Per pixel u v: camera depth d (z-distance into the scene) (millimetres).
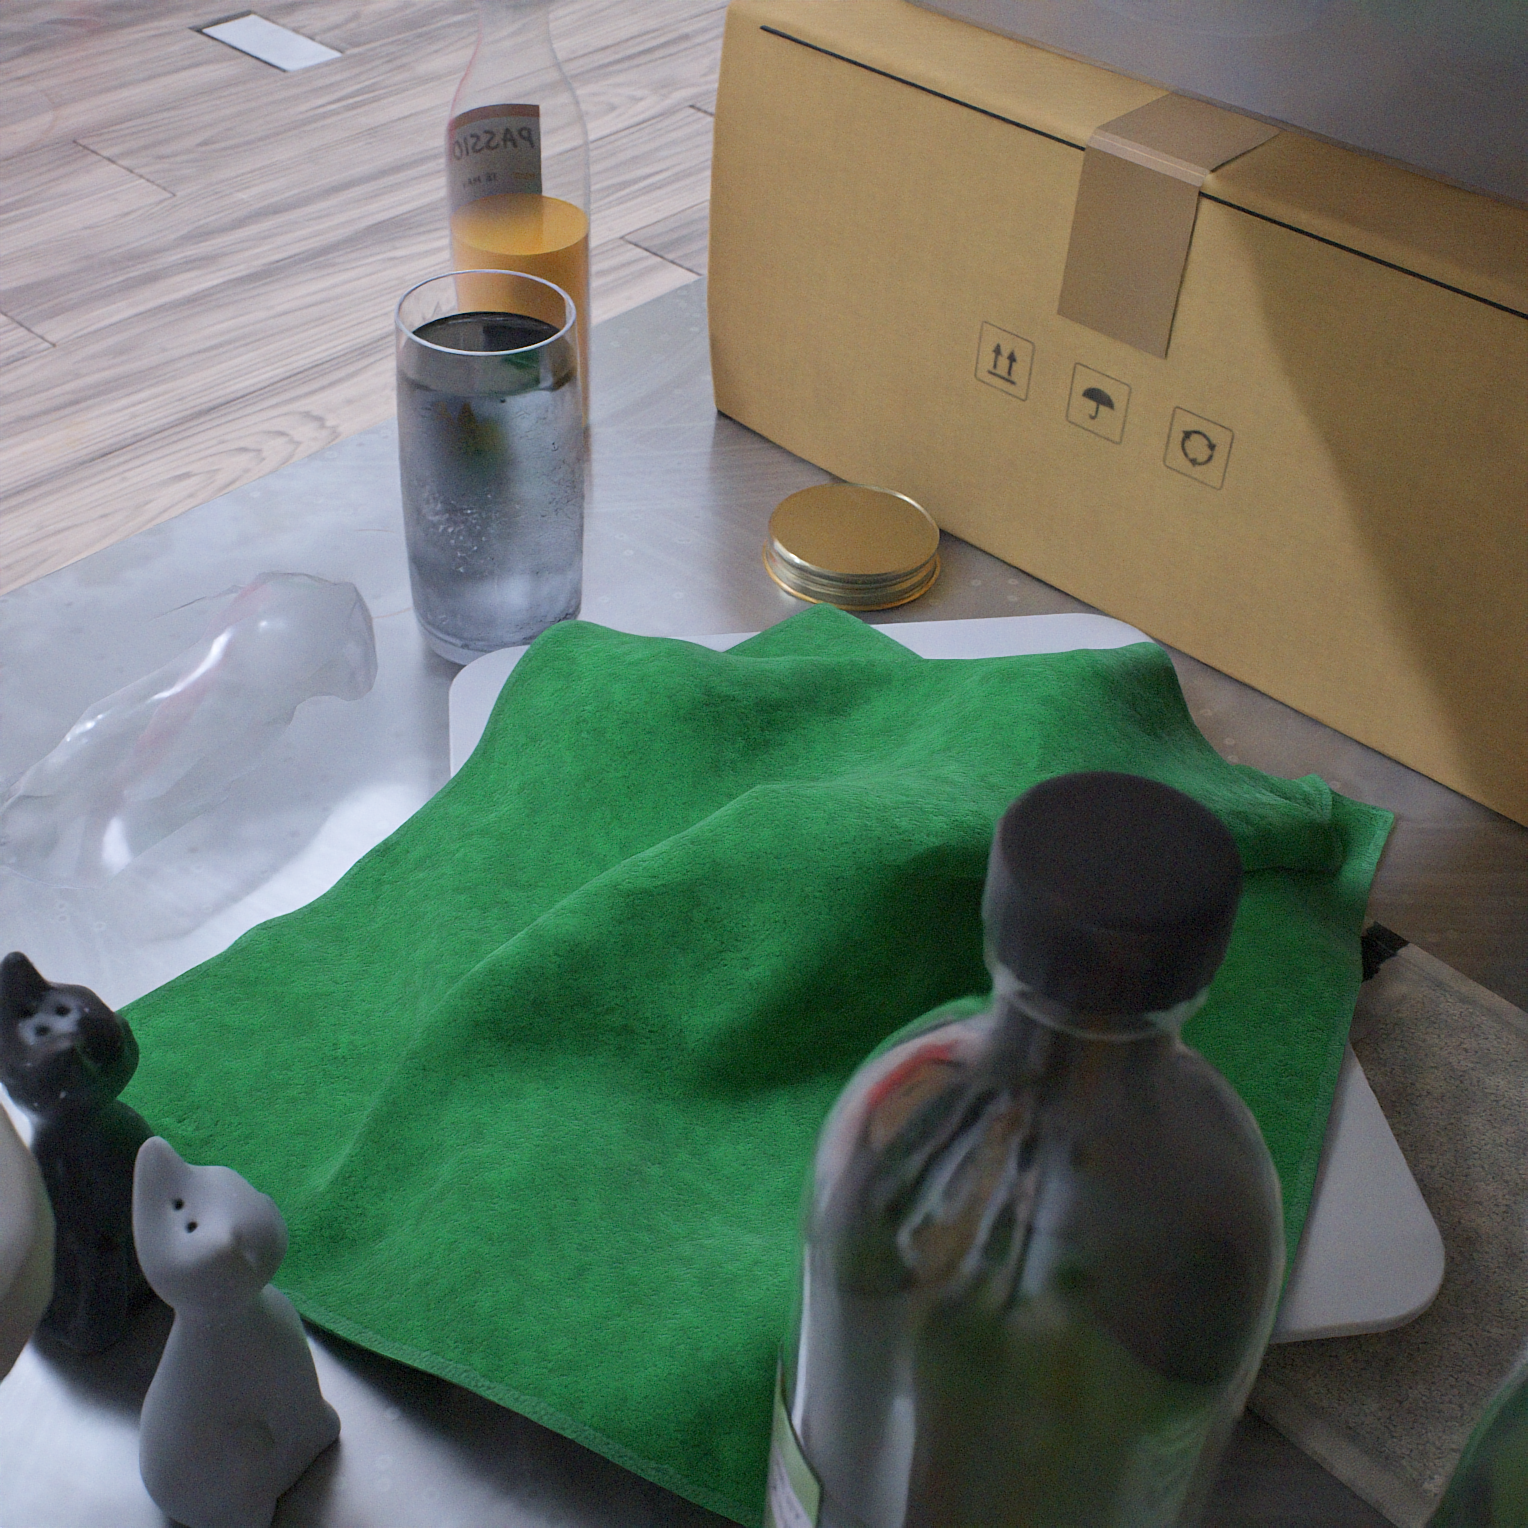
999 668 667
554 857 658
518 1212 551
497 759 684
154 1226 452
